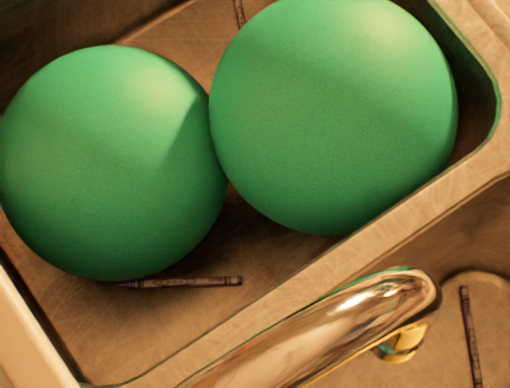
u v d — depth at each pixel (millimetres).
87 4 919
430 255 812
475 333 909
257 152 757
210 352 706
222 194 839
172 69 826
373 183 750
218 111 783
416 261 799
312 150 739
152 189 781
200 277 917
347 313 361
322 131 734
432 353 903
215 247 930
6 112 827
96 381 891
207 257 927
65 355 895
